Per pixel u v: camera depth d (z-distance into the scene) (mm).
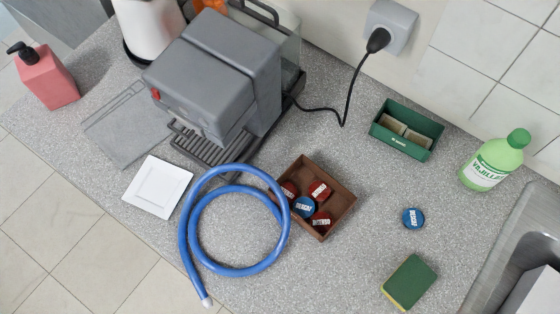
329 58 1066
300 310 826
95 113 1006
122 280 1740
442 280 846
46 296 1717
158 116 999
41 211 1863
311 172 939
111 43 1092
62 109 1015
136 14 908
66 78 957
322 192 904
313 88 1030
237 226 895
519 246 963
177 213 908
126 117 998
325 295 837
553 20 642
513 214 894
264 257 868
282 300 834
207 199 903
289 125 990
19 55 886
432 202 911
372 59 991
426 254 867
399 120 990
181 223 880
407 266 826
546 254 931
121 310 1693
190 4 1142
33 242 1807
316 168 907
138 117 998
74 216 1852
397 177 935
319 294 838
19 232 1826
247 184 932
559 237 875
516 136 739
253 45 749
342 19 948
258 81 750
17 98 2100
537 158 893
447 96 918
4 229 1832
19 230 1829
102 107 1013
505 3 669
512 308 917
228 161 900
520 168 941
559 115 773
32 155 1973
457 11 736
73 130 991
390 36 819
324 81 1038
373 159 953
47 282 1740
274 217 902
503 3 671
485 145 805
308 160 907
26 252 1790
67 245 1801
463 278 847
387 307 826
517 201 908
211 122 701
